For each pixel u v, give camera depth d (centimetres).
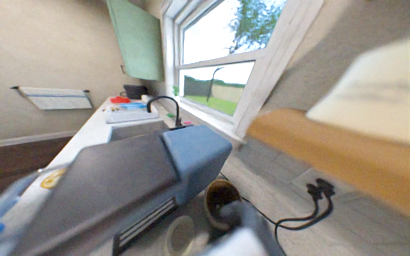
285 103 24.7
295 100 23.0
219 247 7.1
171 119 86.2
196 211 26.0
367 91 7.2
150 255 18.5
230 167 42.5
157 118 85.2
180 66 80.9
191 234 20.6
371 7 14.0
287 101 24.3
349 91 8.2
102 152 15.2
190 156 17.4
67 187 10.1
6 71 88.6
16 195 9.7
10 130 106.6
